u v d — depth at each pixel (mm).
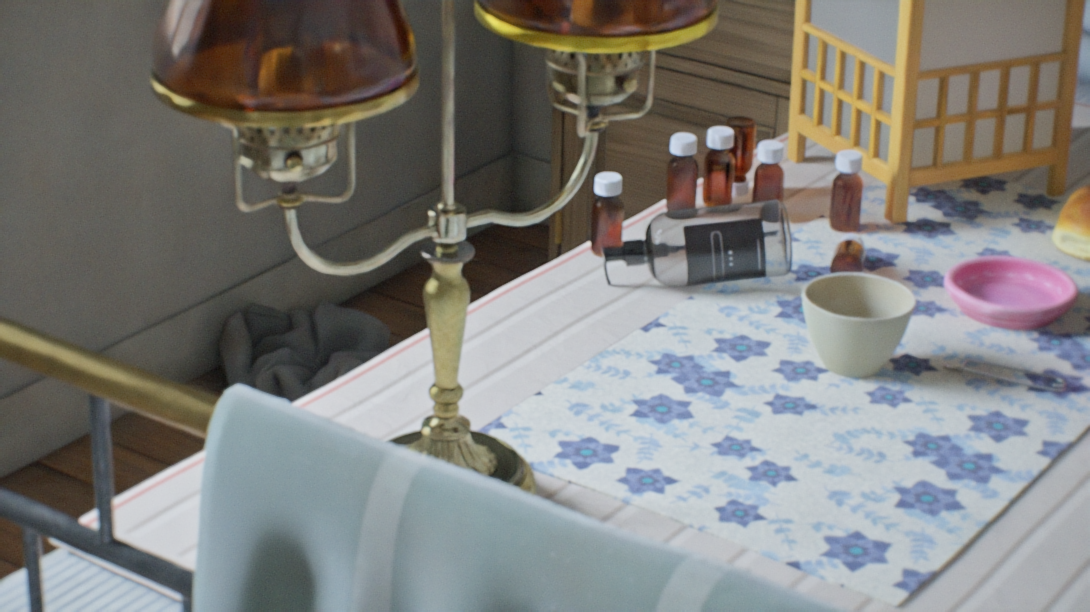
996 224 2394
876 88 2365
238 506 1270
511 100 3738
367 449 1229
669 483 1879
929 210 2424
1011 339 2142
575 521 1165
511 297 2204
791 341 2127
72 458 3031
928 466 1915
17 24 2799
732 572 1120
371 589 1229
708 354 2098
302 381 3126
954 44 2335
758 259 2194
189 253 3176
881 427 1977
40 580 1451
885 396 2030
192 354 3229
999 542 1811
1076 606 1726
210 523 1292
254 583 1289
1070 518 1847
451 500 1194
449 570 1190
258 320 3233
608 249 2219
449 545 1190
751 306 2194
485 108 3682
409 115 3517
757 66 3003
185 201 3141
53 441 3040
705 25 1710
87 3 2887
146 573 1372
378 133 3463
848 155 2336
